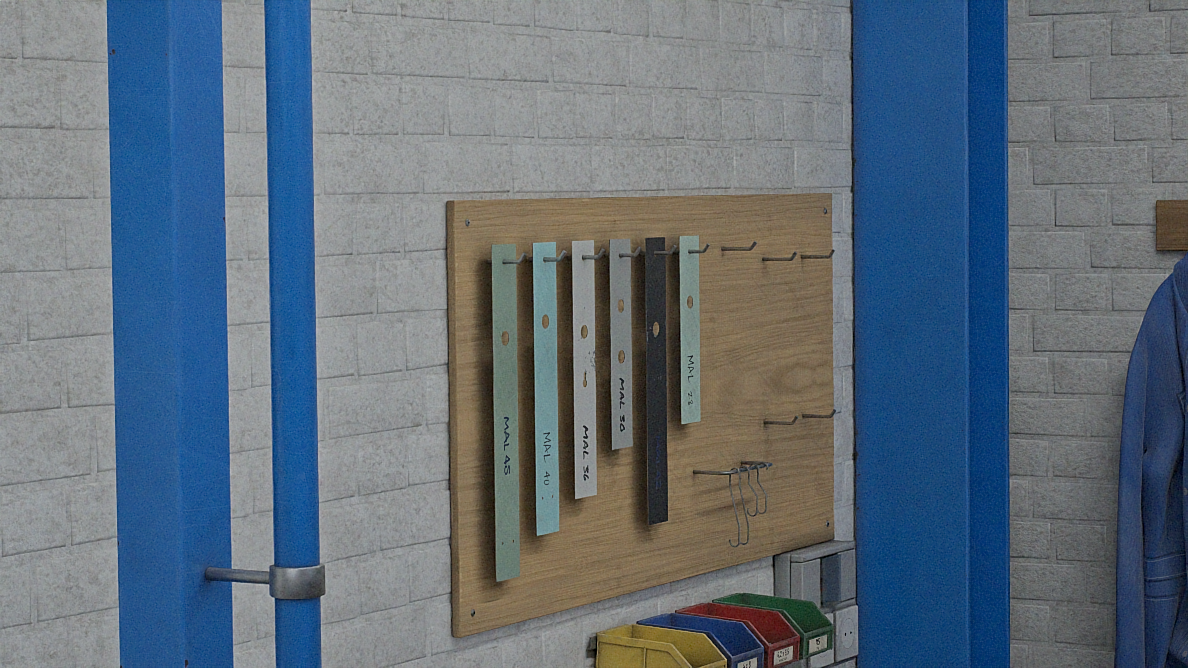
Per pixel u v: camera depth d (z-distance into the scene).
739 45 4.515
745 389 4.510
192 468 1.696
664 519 4.232
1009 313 5.253
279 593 1.666
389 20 3.667
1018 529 5.263
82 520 3.158
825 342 4.761
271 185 1.658
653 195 4.280
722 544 4.450
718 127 4.451
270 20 1.652
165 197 1.681
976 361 4.965
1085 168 5.165
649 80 4.257
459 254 3.783
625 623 4.223
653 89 4.275
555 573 4.012
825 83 4.785
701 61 4.404
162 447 1.692
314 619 1.672
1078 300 5.183
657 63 4.278
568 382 4.034
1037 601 5.255
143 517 1.702
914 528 4.847
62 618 3.136
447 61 3.780
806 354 4.699
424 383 3.751
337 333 3.574
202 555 1.706
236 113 3.388
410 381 3.720
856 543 4.902
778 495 4.617
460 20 3.811
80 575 3.156
